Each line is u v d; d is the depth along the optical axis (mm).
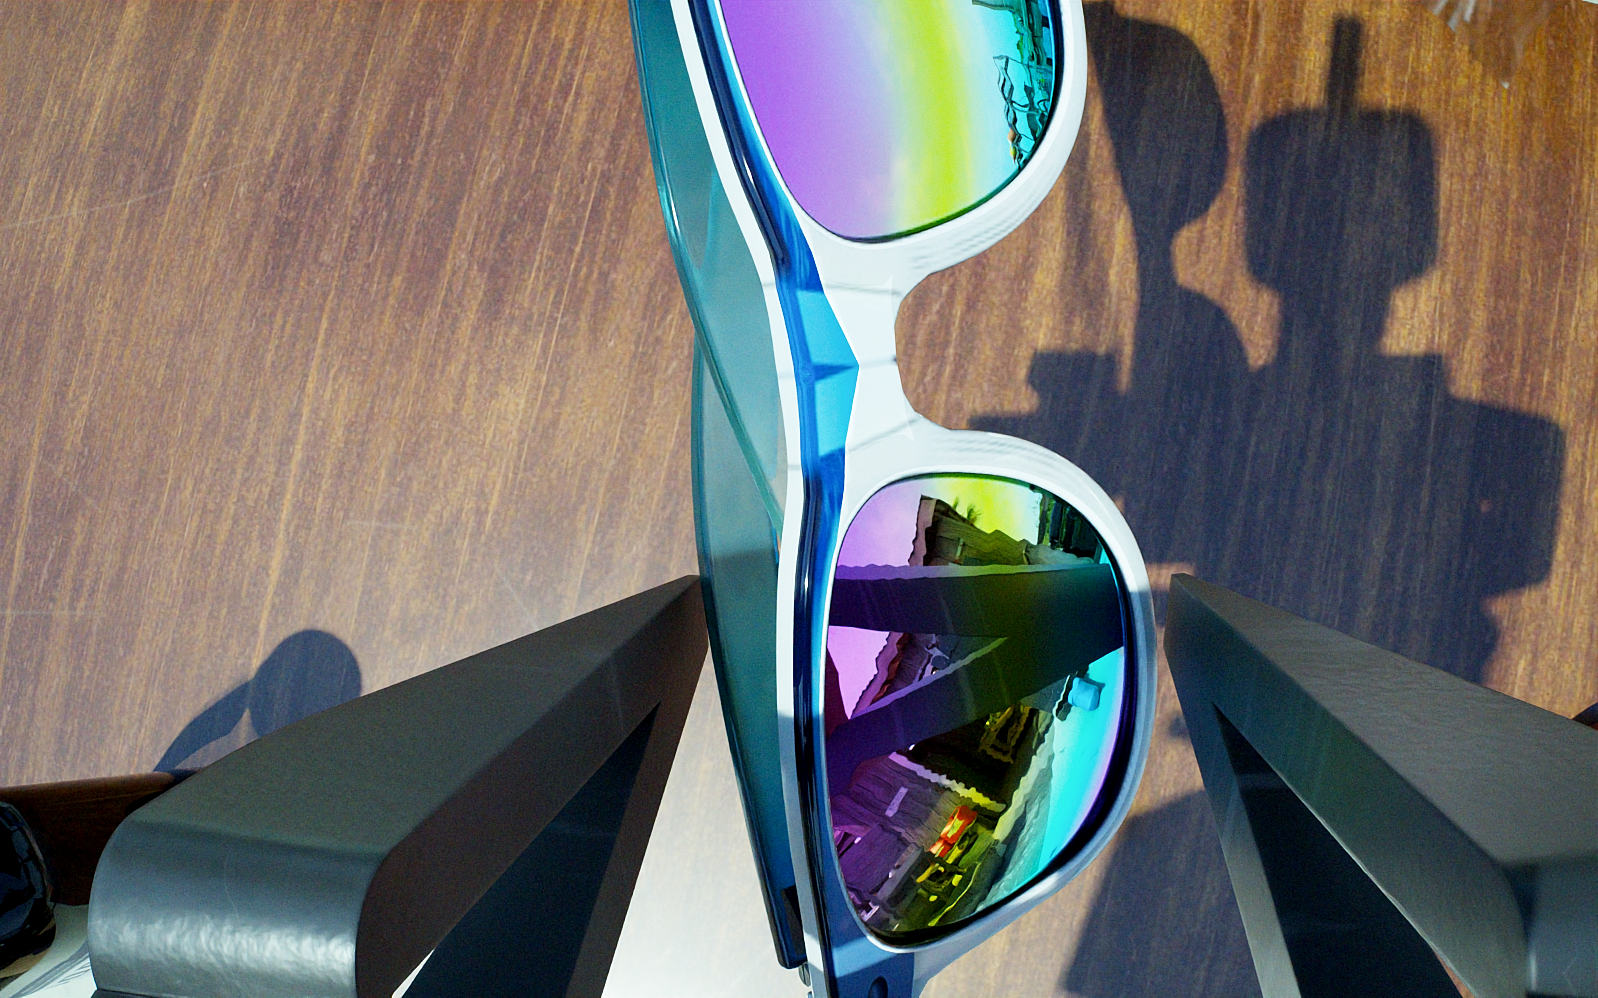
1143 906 303
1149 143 327
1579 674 296
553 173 348
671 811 321
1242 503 313
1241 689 117
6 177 374
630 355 338
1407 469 308
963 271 329
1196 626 131
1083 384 322
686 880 318
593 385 338
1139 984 301
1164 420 318
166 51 372
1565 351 306
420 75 358
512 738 95
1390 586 305
